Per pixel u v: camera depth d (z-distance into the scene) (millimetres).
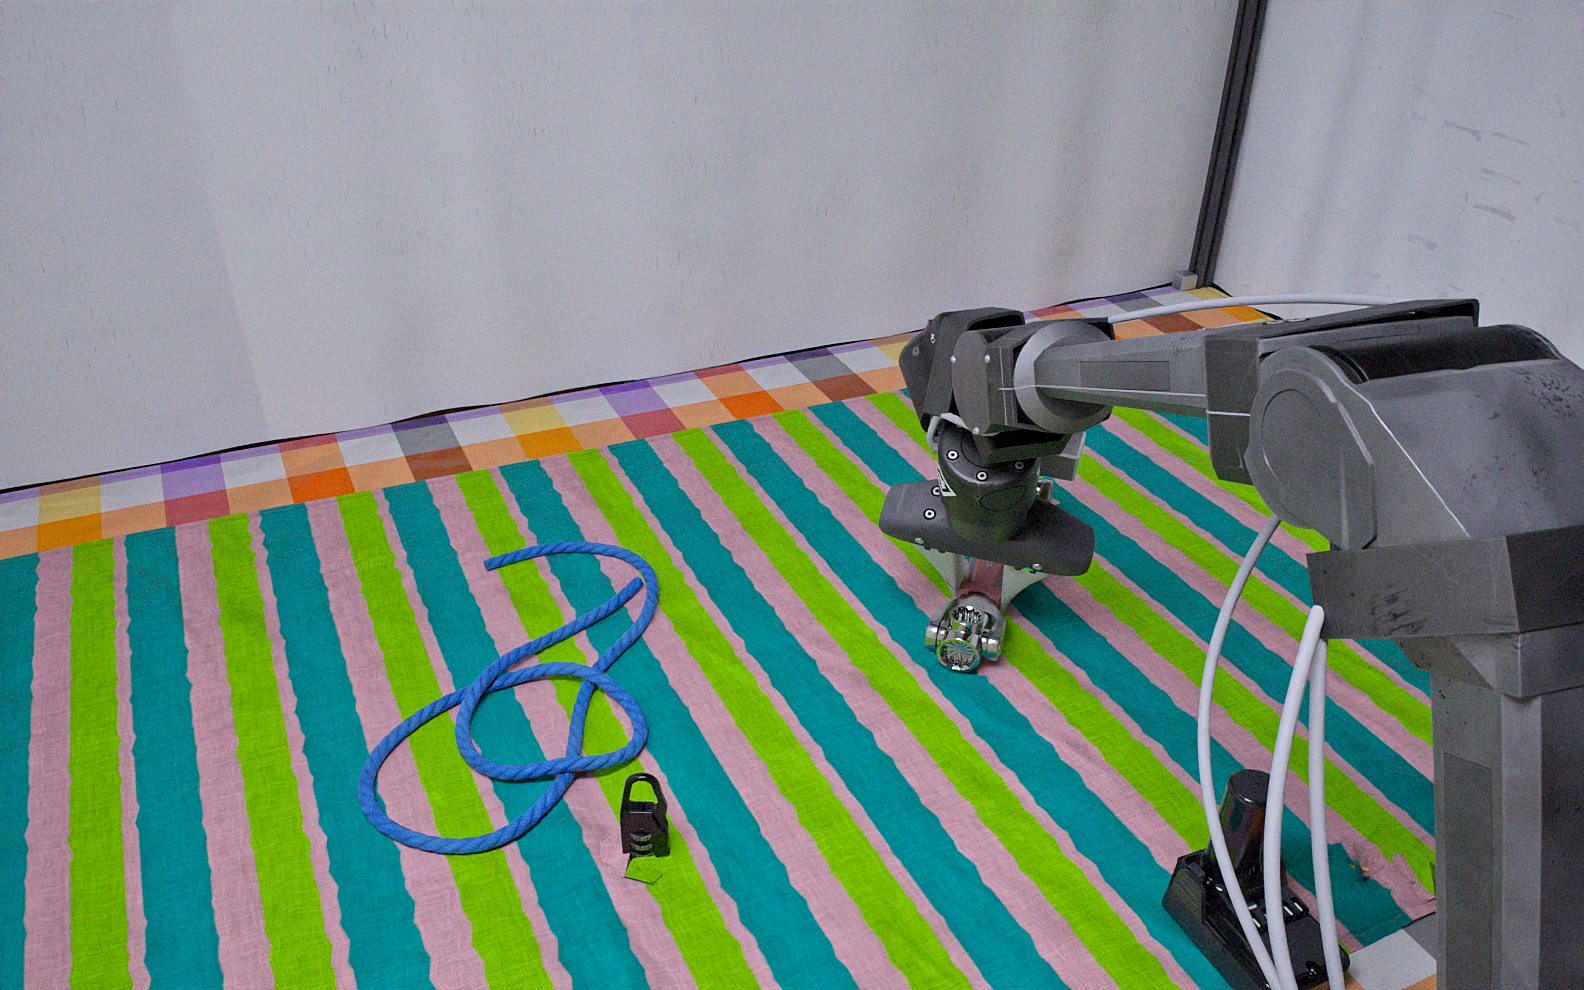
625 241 1160
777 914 685
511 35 1031
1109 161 1330
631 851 710
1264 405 407
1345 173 1240
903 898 695
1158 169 1357
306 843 726
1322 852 392
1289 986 361
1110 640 890
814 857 719
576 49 1058
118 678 847
